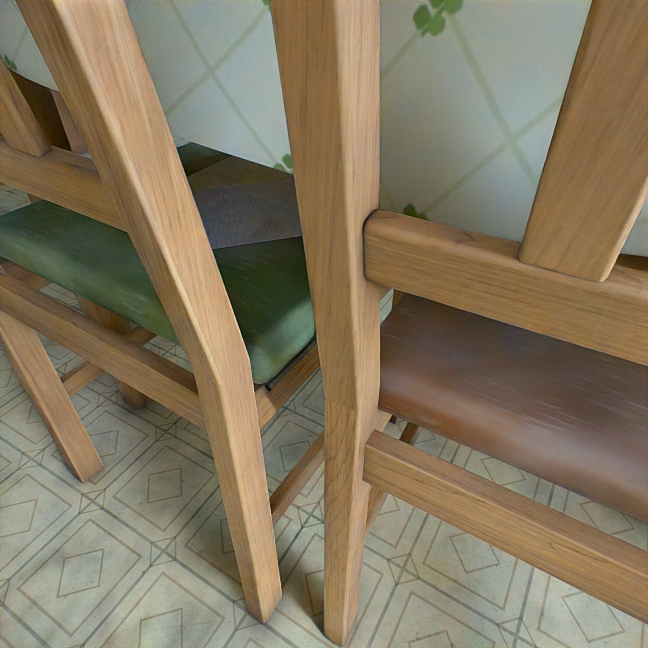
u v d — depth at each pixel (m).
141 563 0.664
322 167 0.193
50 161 0.273
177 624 0.607
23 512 0.725
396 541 0.684
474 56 0.213
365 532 0.509
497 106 0.213
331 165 0.190
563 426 0.308
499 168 0.221
